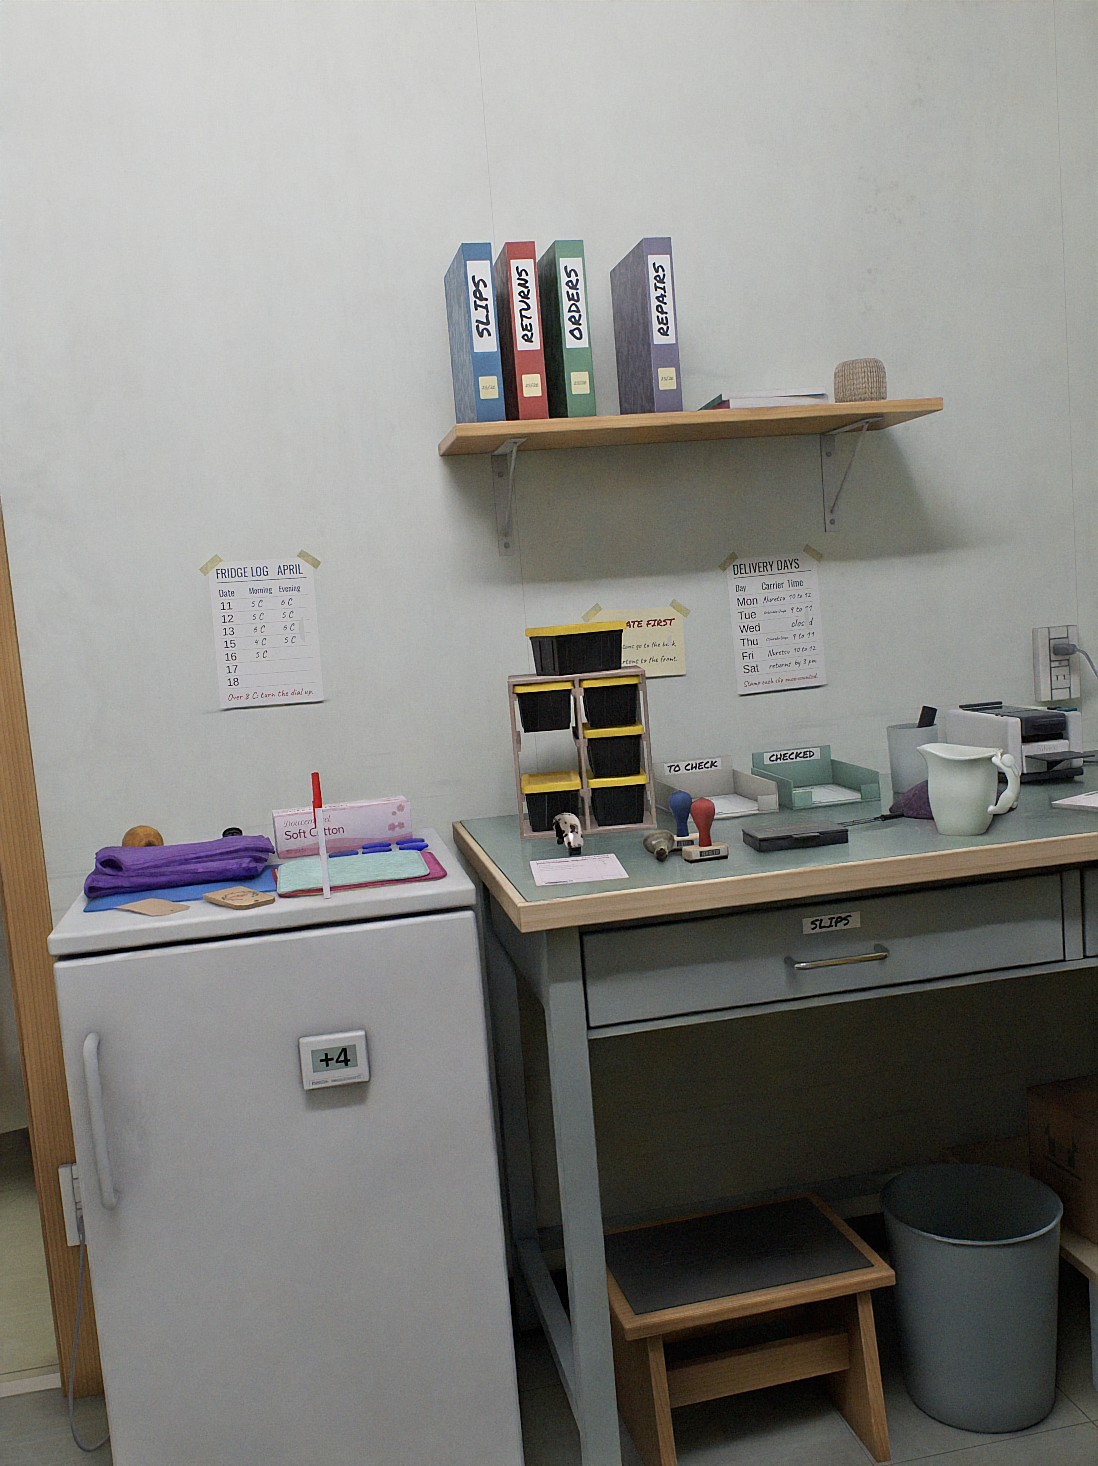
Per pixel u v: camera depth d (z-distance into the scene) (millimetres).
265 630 1932
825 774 2040
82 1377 1965
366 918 1538
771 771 2024
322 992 1507
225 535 1911
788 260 2037
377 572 1958
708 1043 2123
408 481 1955
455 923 1530
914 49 2047
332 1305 1541
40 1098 1919
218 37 1851
